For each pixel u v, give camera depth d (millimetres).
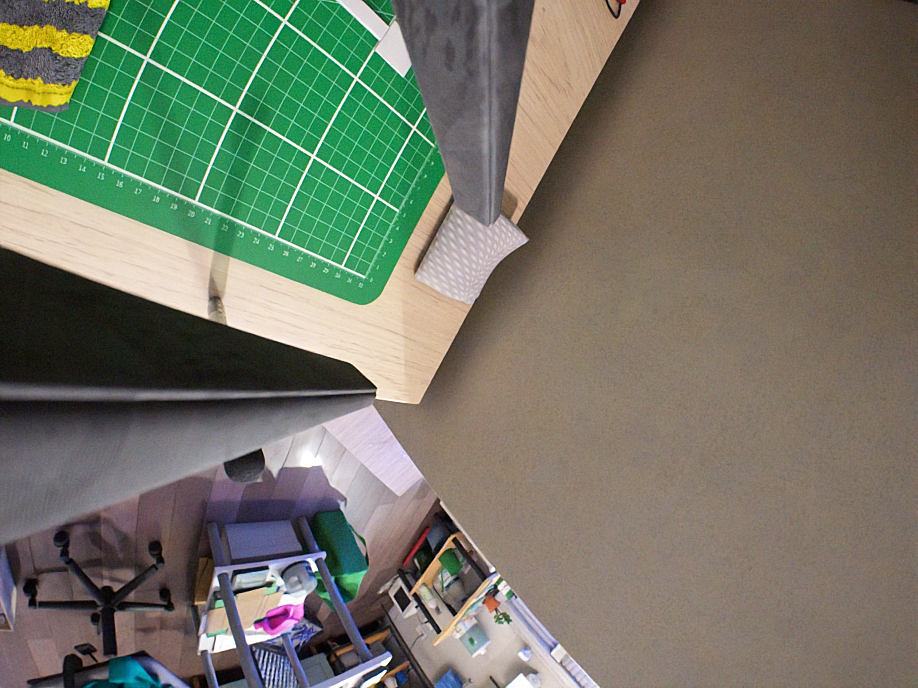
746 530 180
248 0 115
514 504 294
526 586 268
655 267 260
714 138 241
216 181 149
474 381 351
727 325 217
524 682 1724
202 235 156
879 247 149
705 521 199
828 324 170
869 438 140
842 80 168
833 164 175
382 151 202
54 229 103
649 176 276
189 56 112
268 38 131
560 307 308
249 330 202
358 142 190
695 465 213
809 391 172
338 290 229
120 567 843
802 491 162
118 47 89
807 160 189
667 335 245
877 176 151
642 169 281
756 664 147
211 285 173
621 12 268
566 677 1681
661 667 185
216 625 955
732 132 231
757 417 192
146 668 564
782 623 146
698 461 212
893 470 125
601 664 212
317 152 177
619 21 273
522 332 328
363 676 891
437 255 257
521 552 279
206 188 147
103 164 108
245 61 130
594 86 330
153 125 116
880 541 120
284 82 147
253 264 183
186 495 950
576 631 232
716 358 218
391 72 180
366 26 154
